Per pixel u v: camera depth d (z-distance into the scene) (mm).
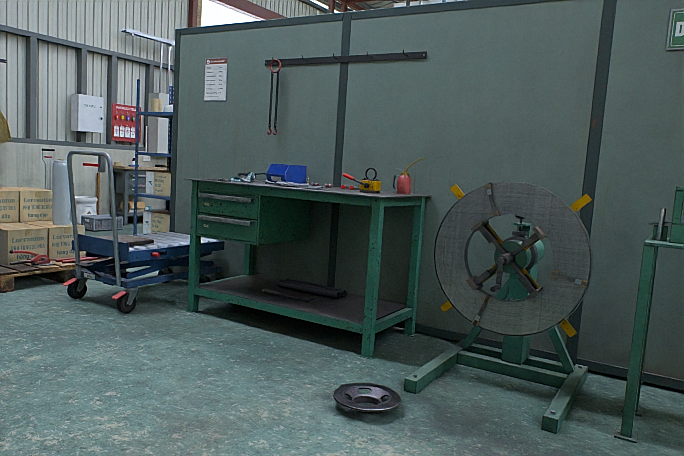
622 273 2849
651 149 2749
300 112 3807
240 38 4036
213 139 4230
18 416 2094
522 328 2556
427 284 3404
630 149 2796
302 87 3786
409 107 3394
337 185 3688
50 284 4143
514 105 3074
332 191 3038
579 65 2893
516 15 3039
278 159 3927
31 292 3883
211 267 4123
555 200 2449
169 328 3272
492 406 2456
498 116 3122
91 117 7327
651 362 2806
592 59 2860
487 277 2661
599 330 2921
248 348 3011
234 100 4101
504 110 3103
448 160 3287
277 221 3449
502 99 3105
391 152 3474
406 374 2775
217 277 4296
